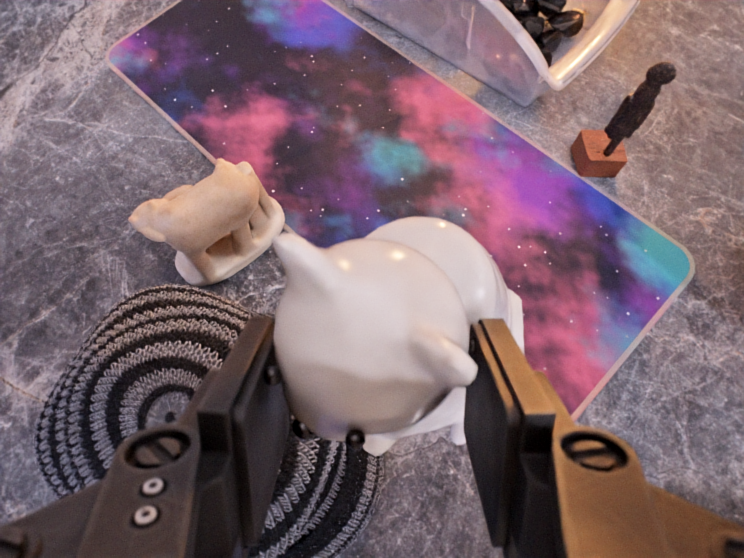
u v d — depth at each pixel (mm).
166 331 268
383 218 461
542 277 430
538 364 403
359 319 89
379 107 509
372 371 89
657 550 60
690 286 423
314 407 96
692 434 378
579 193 459
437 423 160
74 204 488
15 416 412
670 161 470
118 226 476
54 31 582
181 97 529
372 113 507
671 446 376
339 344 89
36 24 588
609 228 444
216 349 257
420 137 493
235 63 543
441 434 389
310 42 549
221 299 312
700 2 544
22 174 506
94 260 463
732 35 524
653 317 412
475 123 495
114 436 241
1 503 387
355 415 93
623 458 78
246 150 498
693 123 484
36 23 589
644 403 389
